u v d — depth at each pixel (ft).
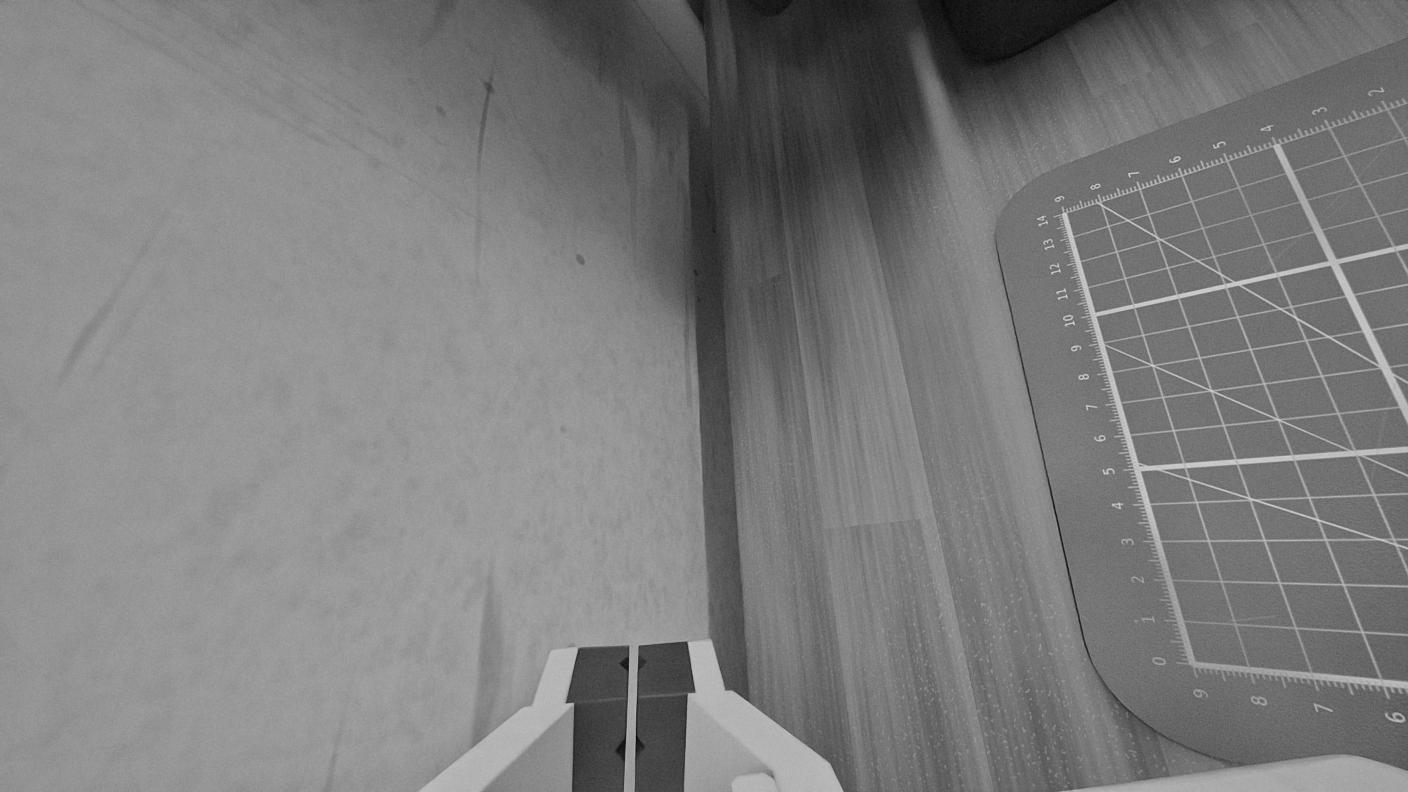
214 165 0.354
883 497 0.554
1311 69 0.434
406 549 0.402
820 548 0.582
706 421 0.869
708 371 0.920
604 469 0.621
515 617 0.470
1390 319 0.362
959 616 0.480
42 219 0.280
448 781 0.178
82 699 0.254
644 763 0.239
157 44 0.343
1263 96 0.441
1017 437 0.492
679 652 0.275
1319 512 0.357
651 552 0.660
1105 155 0.505
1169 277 0.446
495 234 0.562
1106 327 0.464
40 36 0.297
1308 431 0.371
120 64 0.324
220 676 0.297
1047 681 0.428
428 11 0.556
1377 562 0.336
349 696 0.348
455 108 0.556
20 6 0.293
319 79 0.433
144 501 0.288
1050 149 0.549
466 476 0.462
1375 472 0.346
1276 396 0.386
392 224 0.459
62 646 0.252
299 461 0.356
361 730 0.349
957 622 0.479
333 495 0.368
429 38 0.548
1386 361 0.357
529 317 0.575
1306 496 0.362
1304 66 0.438
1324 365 0.375
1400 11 0.410
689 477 0.781
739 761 0.207
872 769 0.488
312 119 0.420
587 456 0.602
